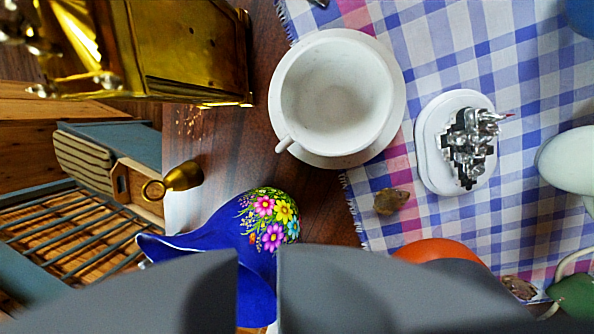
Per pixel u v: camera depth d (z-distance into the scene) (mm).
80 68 63
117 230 678
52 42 61
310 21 147
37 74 1150
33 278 410
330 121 161
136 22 66
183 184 198
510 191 163
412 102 155
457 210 180
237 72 152
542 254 178
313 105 158
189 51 97
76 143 613
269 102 162
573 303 160
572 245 168
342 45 101
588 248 163
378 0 133
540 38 120
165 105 202
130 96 103
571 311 159
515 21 120
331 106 157
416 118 158
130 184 672
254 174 211
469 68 137
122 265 542
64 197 707
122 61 62
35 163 656
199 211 250
